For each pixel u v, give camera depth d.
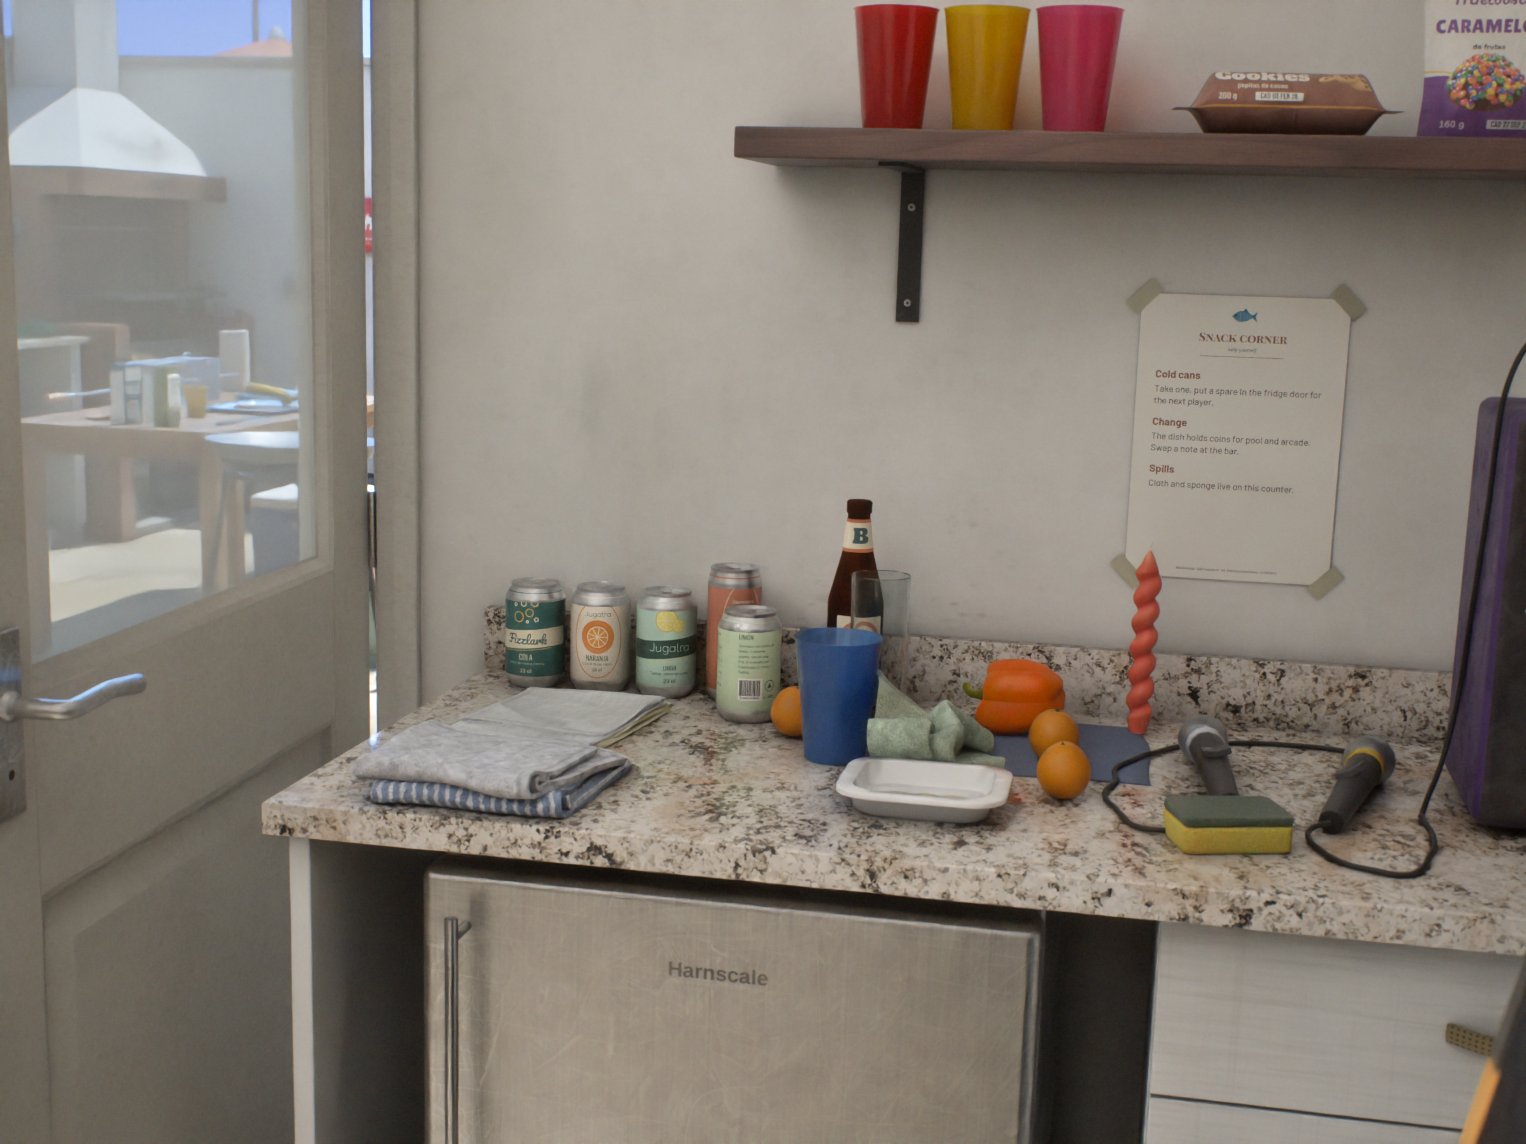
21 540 1.510
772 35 2.042
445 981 1.682
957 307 2.052
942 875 1.561
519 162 2.125
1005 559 2.089
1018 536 2.081
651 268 2.114
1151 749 1.935
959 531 2.094
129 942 1.732
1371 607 2.016
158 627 1.758
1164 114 1.973
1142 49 1.966
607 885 1.685
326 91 2.043
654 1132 1.712
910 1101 1.655
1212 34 1.949
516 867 1.720
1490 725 1.654
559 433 2.170
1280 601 2.035
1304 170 1.813
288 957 2.089
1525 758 1.652
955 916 1.628
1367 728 2.019
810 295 2.083
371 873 1.855
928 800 1.651
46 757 1.567
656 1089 1.704
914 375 2.074
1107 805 1.736
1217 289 1.992
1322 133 1.835
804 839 1.614
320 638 2.114
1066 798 1.744
